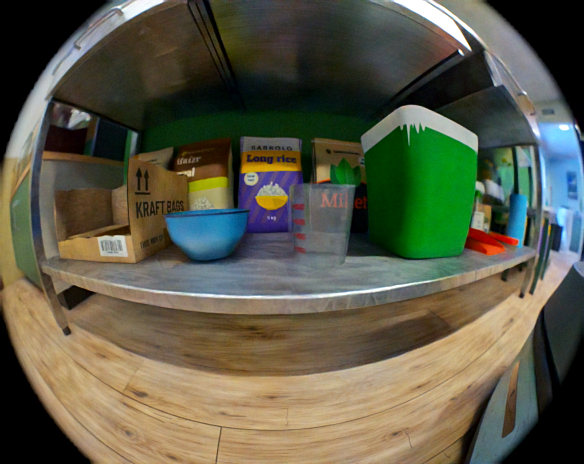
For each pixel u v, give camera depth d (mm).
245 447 135
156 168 300
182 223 230
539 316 71
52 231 210
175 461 70
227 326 442
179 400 193
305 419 197
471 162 238
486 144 457
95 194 330
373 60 261
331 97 472
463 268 233
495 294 453
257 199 526
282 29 189
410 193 269
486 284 556
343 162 528
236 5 109
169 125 593
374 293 195
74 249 199
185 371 266
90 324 268
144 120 441
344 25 167
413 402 191
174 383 227
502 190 669
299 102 518
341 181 534
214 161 482
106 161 459
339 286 207
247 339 400
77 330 213
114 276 181
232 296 180
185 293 175
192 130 617
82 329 231
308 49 254
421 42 150
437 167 241
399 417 170
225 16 131
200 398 212
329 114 663
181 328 400
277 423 188
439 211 265
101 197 361
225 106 507
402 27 130
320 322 479
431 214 266
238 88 422
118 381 165
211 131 630
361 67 298
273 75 358
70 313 251
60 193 175
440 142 228
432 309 477
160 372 240
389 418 174
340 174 533
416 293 204
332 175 529
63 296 244
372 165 384
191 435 132
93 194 320
